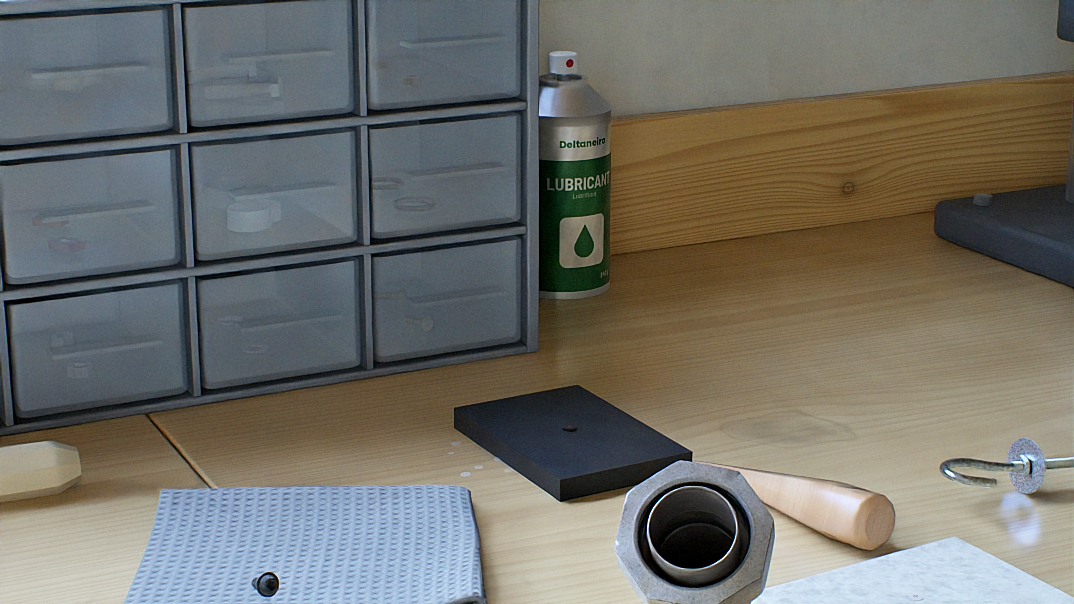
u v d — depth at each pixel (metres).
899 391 1.137
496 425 1.047
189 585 0.856
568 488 0.978
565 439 1.027
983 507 0.971
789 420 1.090
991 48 1.554
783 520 0.955
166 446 1.050
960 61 1.543
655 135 1.407
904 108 1.502
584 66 1.390
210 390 1.120
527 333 1.199
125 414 1.092
